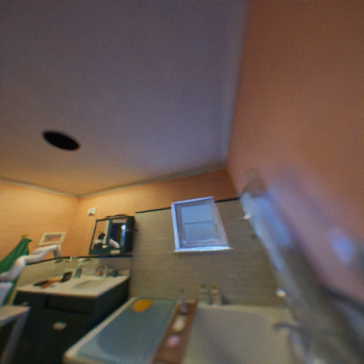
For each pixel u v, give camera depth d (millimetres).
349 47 262
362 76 256
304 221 552
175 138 1293
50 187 2211
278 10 385
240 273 1251
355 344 324
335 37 278
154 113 999
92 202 2550
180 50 660
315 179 435
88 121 1019
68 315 1126
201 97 908
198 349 1028
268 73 500
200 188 1892
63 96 826
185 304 1097
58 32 569
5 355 936
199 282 1322
